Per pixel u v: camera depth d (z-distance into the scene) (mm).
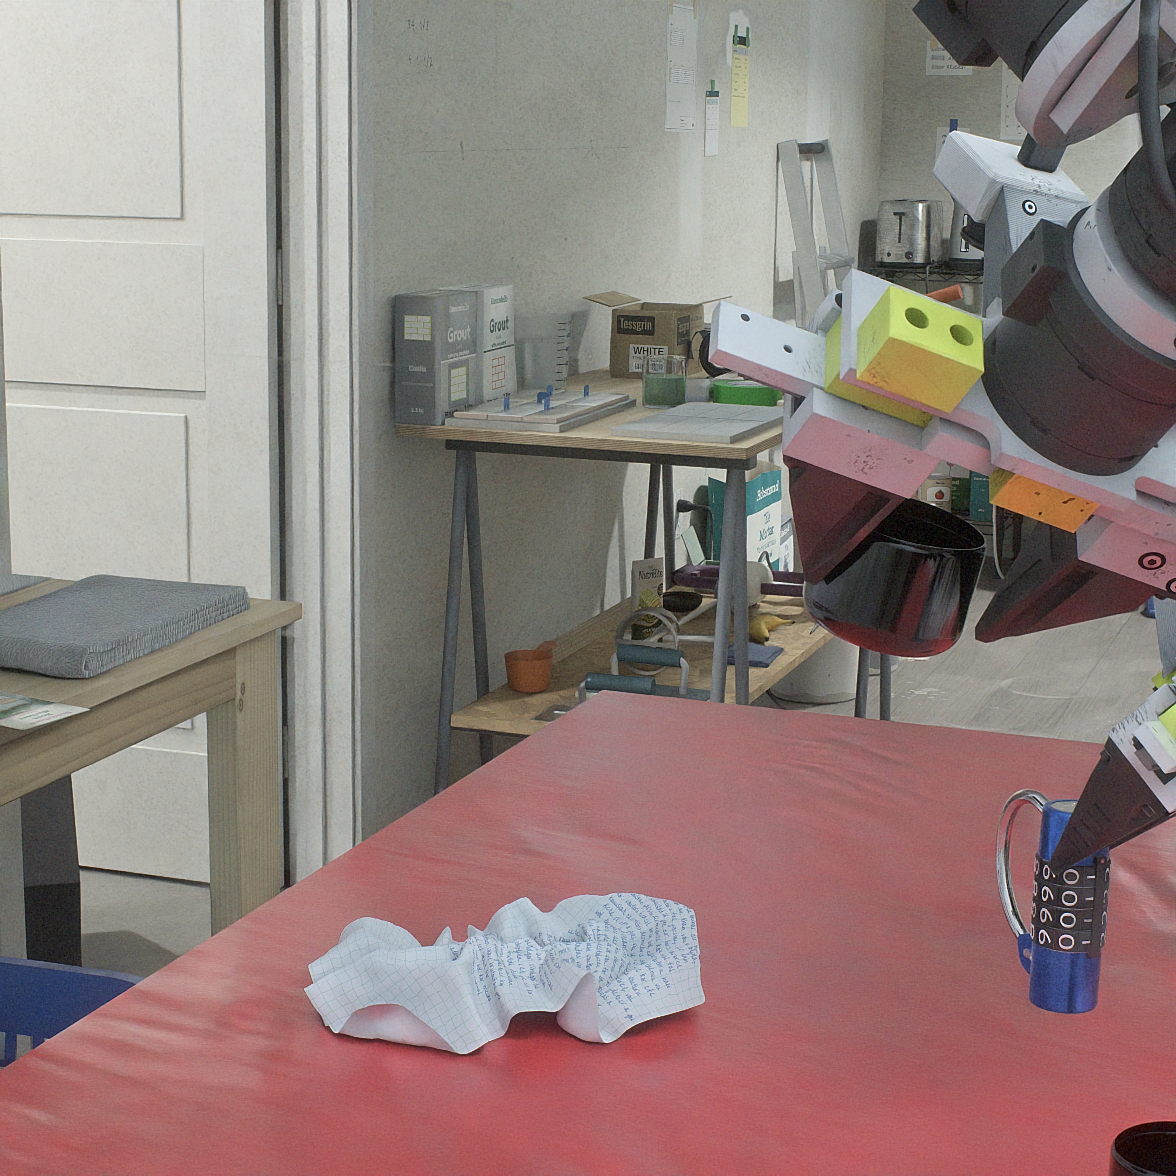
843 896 1279
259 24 3621
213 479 3797
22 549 3945
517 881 1297
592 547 4868
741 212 5670
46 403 3882
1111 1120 995
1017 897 1281
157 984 1135
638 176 4943
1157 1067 1052
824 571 723
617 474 4977
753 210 5764
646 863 1331
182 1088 1015
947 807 1448
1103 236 612
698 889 1288
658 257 5111
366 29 3645
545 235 4470
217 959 1170
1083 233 619
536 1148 961
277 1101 1003
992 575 6731
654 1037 1080
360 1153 954
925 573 716
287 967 1161
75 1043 1062
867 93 6751
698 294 5403
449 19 3969
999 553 6703
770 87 5814
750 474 5778
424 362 3831
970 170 698
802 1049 1068
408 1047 1064
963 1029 1094
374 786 3913
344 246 3684
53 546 3924
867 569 719
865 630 723
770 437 3769
